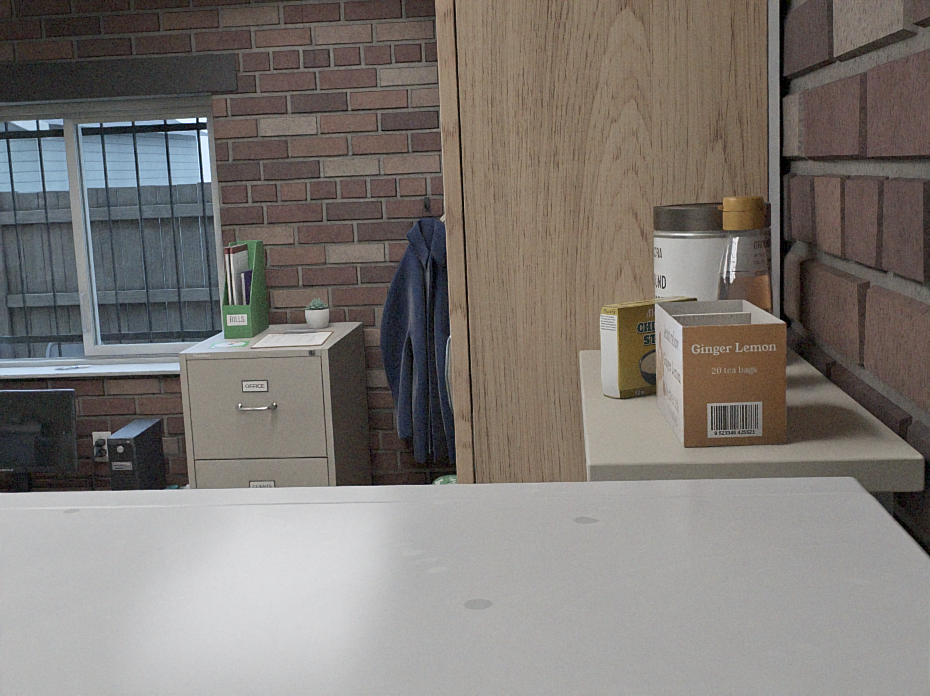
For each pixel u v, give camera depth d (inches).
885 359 30.69
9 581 21.18
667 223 39.48
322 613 18.96
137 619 19.05
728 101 44.02
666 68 44.02
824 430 30.02
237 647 17.73
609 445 29.42
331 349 141.27
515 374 46.36
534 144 44.88
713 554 20.97
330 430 140.73
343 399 147.75
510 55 44.43
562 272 45.56
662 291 40.15
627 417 32.57
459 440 47.04
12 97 162.77
